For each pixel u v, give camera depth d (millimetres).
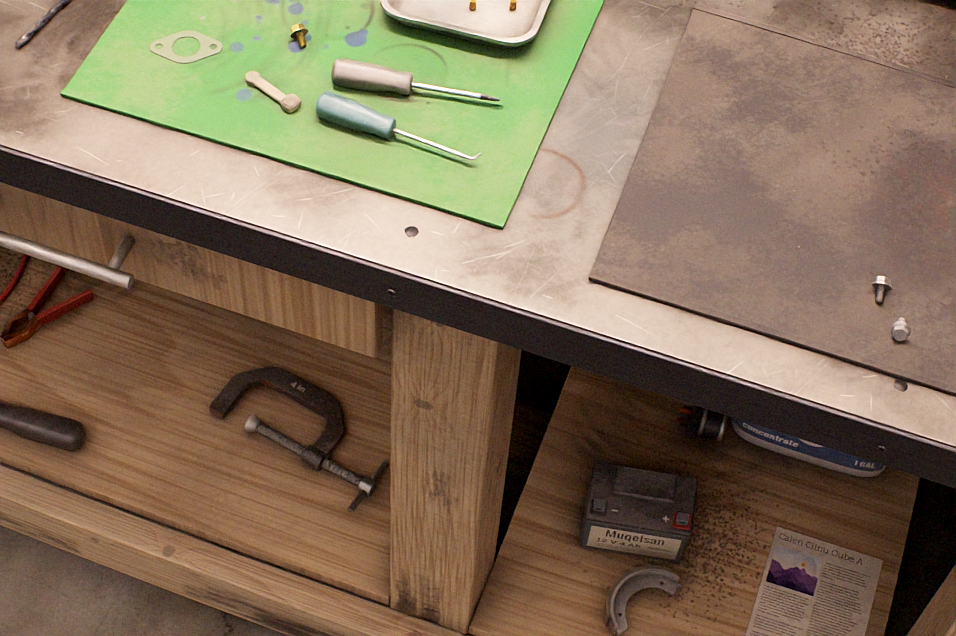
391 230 1123
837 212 1146
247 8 1244
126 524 1723
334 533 1709
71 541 1765
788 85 1219
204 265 1234
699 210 1141
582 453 1779
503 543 1710
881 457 1069
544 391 2118
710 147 1177
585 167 1164
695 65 1227
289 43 1223
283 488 1738
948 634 1325
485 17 1246
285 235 1119
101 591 1921
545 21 1248
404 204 1137
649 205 1142
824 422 1061
